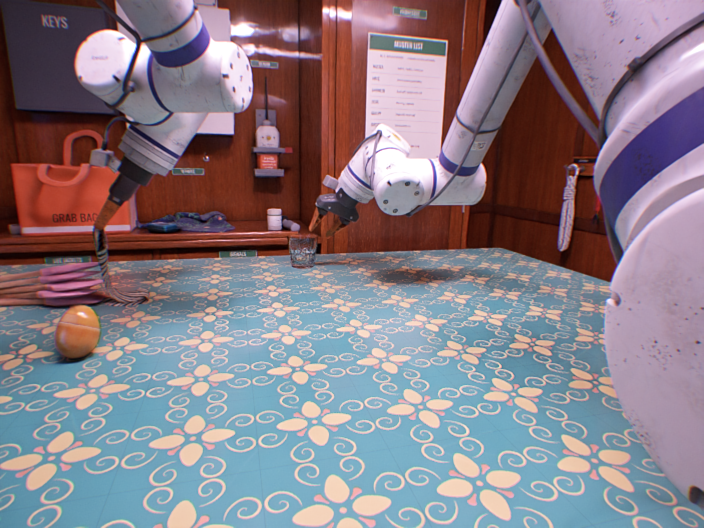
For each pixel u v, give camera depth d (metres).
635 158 0.227
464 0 1.407
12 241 1.190
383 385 0.546
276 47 1.677
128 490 0.364
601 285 1.038
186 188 1.701
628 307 0.227
